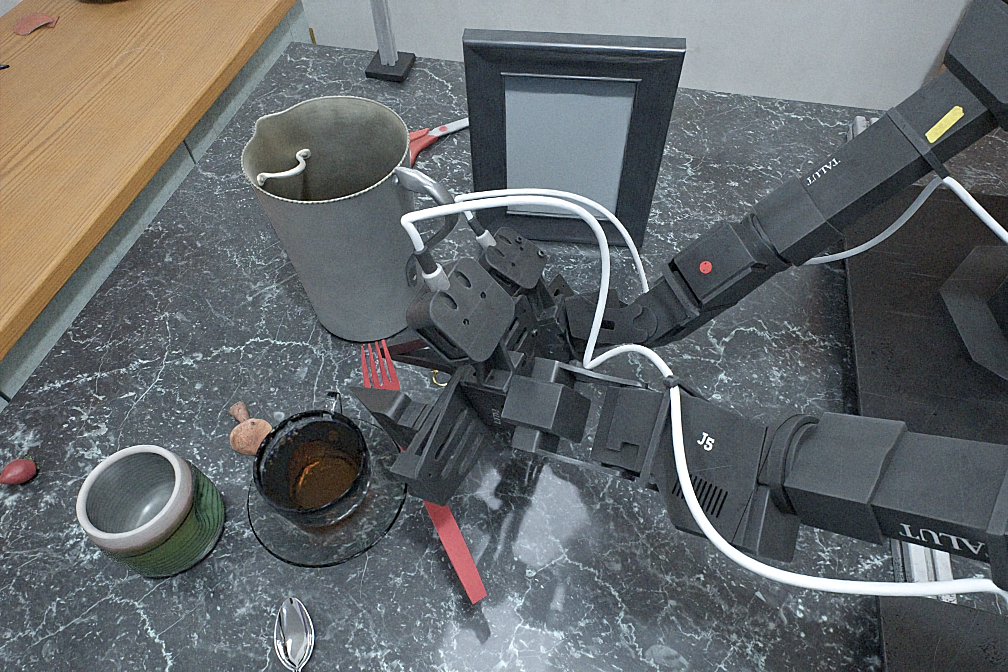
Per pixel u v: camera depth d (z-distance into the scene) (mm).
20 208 798
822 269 730
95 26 1043
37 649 516
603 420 376
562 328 528
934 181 394
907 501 249
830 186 415
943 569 508
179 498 498
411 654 507
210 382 658
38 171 838
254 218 796
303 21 1203
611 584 535
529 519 568
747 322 689
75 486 595
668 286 473
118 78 957
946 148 377
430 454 388
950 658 467
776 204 437
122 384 659
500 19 1502
